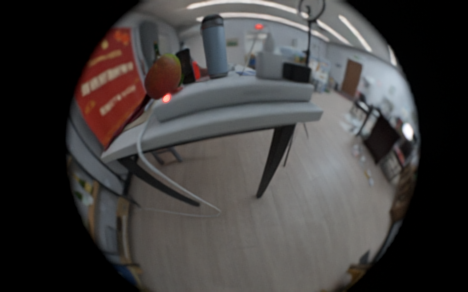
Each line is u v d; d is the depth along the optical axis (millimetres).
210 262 367
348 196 559
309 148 1007
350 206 485
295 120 142
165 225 522
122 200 450
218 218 620
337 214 491
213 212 650
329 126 1275
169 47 1552
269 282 227
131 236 296
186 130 120
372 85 1110
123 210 383
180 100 115
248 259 397
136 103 782
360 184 584
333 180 716
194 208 663
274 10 994
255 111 128
